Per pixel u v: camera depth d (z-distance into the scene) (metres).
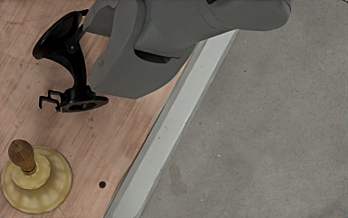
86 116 1.040
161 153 1.506
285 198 1.845
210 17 0.794
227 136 1.884
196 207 1.837
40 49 1.004
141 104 1.045
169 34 0.844
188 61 1.067
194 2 0.798
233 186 1.851
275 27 0.782
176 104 1.533
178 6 0.817
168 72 0.914
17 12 1.079
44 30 1.072
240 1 0.745
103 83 0.904
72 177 1.017
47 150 1.017
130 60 0.882
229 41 1.571
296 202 1.843
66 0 1.084
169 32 0.841
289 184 1.854
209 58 1.559
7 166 1.011
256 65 1.934
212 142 1.880
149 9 0.858
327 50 1.947
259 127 1.891
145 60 0.890
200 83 1.545
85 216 1.004
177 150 1.873
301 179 1.858
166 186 1.849
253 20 0.765
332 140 1.885
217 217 1.831
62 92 1.048
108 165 1.022
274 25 0.776
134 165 1.060
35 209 0.996
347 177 1.860
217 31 0.813
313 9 1.977
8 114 1.039
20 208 0.999
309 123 1.895
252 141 1.882
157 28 0.849
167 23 0.835
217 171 1.861
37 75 1.054
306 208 1.839
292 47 1.948
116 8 0.886
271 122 1.895
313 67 1.935
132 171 1.068
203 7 0.792
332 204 1.842
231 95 1.912
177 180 1.854
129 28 0.860
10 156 0.878
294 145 1.880
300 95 1.914
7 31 1.071
